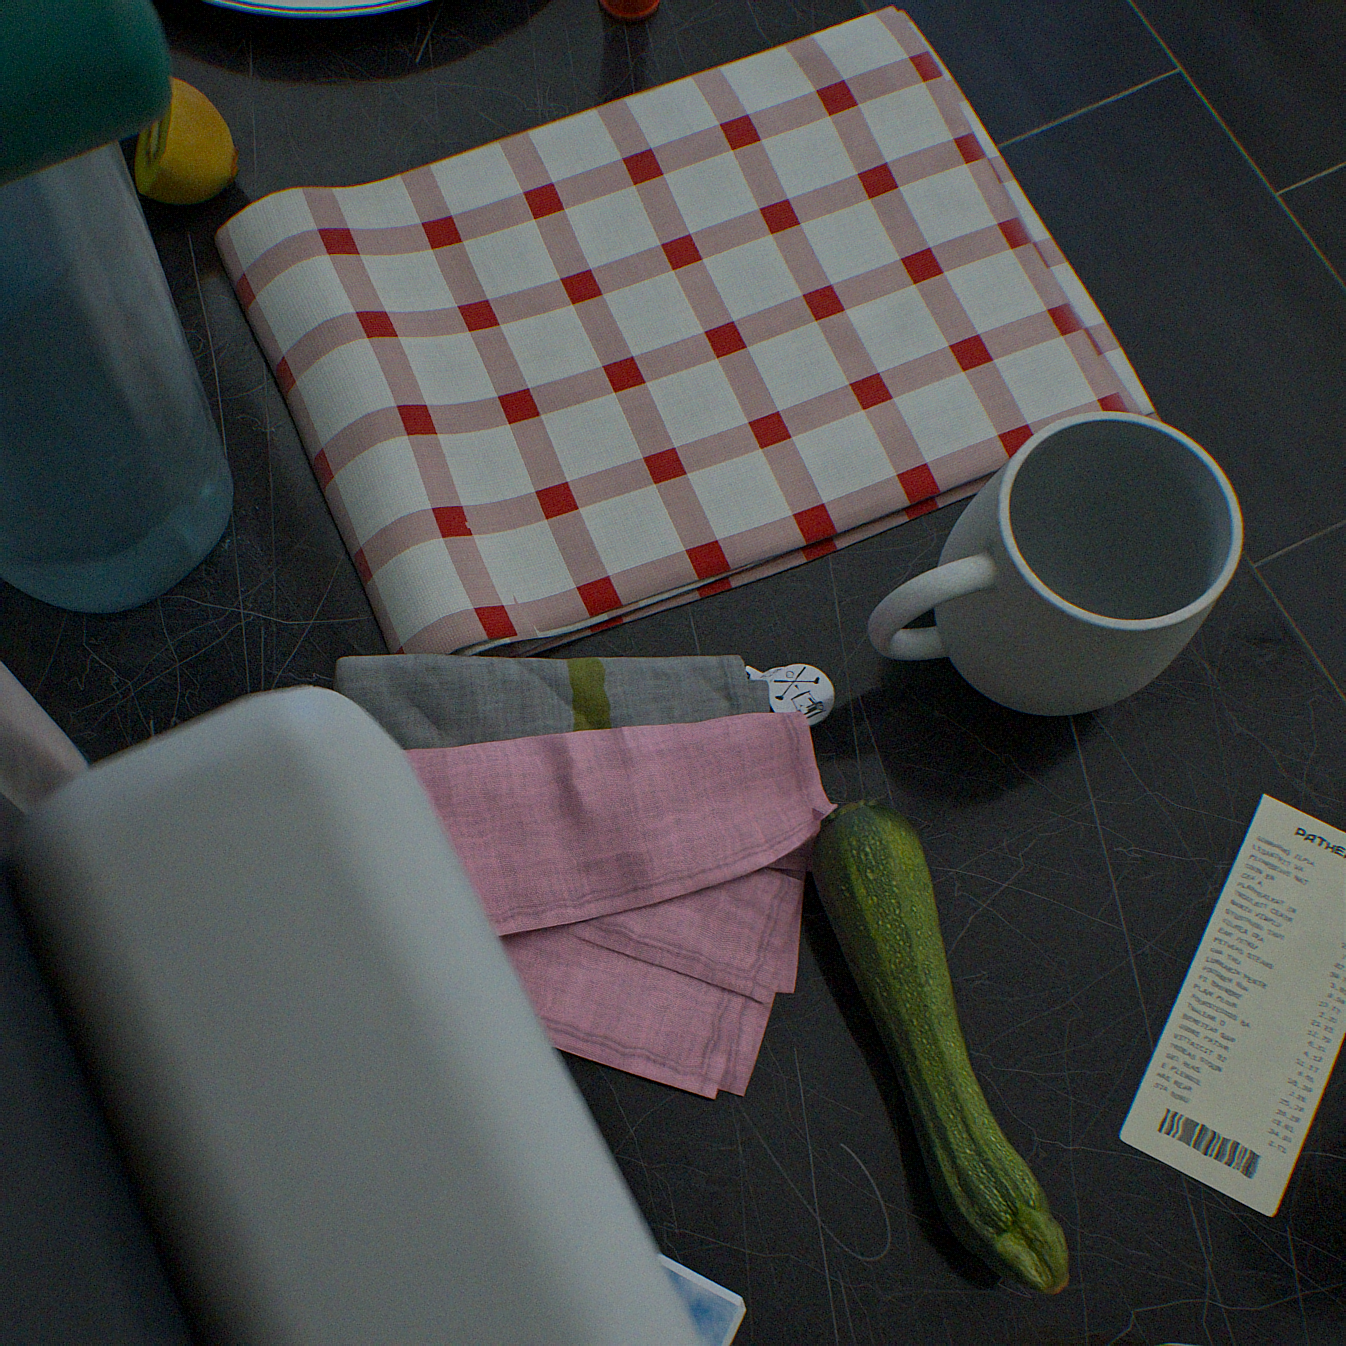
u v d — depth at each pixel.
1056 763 0.517
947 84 0.587
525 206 0.571
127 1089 0.064
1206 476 0.452
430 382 0.539
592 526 0.532
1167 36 1.725
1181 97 1.702
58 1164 0.057
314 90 0.591
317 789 0.067
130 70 0.099
